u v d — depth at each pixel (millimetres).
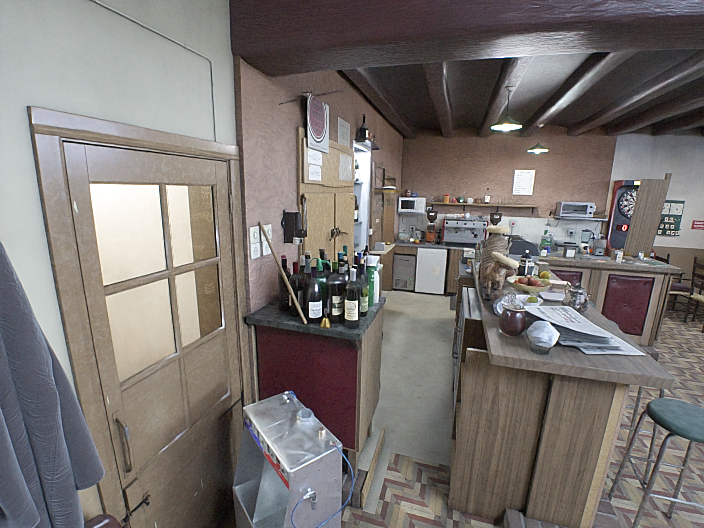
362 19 1370
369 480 1989
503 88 3016
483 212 5973
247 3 1489
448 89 3521
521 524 1676
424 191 6221
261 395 1987
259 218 1859
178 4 1246
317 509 1269
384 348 3902
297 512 1206
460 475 1823
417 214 6338
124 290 1154
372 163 4097
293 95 2101
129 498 1199
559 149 5401
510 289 2547
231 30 1539
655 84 2850
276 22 1472
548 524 1670
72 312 971
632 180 4902
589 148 5264
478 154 5804
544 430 1592
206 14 1389
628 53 2144
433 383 3189
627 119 4495
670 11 1069
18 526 717
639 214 3903
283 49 1504
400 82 3521
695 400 2882
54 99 887
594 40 1277
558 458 1597
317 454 1230
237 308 1783
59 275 928
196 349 1536
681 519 1774
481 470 1777
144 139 1156
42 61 848
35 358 744
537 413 1621
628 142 5078
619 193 5160
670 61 2560
